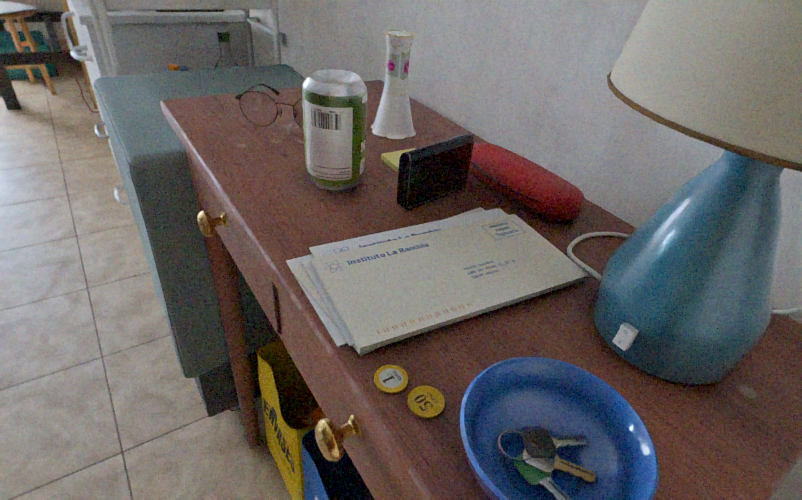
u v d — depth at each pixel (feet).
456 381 1.077
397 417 0.985
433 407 1.005
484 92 2.267
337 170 1.660
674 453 0.982
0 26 10.269
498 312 1.280
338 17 3.218
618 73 0.921
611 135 1.779
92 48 4.107
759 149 0.697
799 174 1.334
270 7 3.809
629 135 1.720
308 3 3.527
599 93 1.774
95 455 3.631
